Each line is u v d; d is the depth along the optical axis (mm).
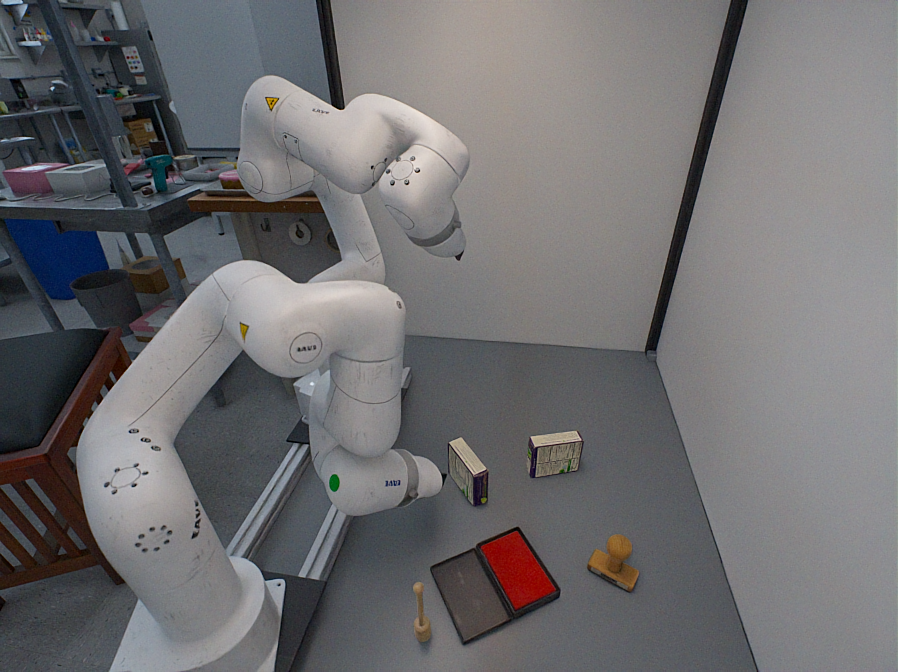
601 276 1008
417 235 595
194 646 466
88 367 1380
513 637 573
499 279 1055
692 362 824
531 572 628
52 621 1301
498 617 590
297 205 1494
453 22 803
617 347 1097
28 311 2921
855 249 427
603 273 1004
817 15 517
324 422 529
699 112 811
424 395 977
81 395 1277
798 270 516
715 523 678
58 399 1227
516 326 1115
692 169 845
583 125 855
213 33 3157
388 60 853
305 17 3703
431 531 701
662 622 582
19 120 5084
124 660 461
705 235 808
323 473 578
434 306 1125
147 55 5927
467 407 940
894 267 379
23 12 4898
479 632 576
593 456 819
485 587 623
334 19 832
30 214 1610
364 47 848
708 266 783
